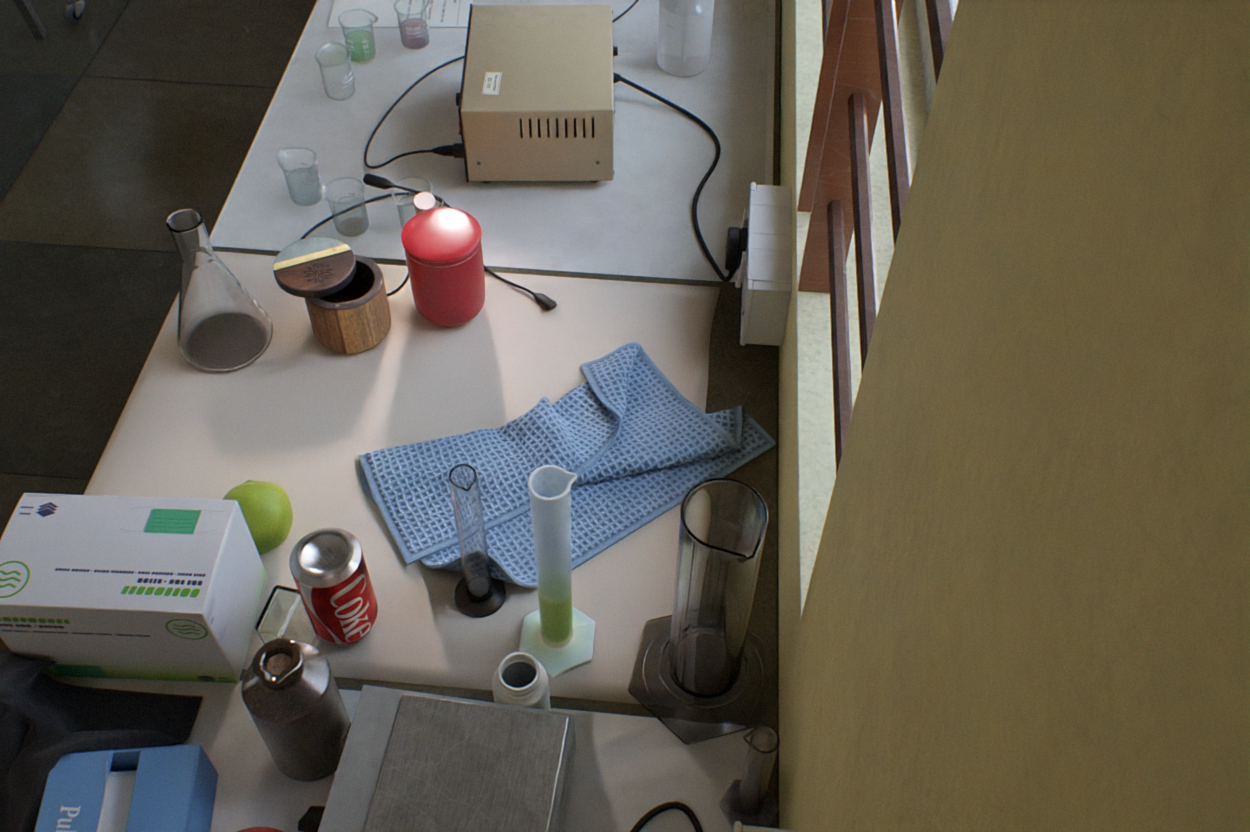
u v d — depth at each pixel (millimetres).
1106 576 295
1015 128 411
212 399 1290
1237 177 240
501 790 930
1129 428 287
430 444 1225
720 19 1758
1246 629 223
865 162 936
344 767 946
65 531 1024
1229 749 226
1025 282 384
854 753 644
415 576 1144
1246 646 222
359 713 975
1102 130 322
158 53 3016
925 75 1392
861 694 634
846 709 681
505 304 1382
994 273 423
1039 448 356
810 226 1109
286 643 929
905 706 520
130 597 984
